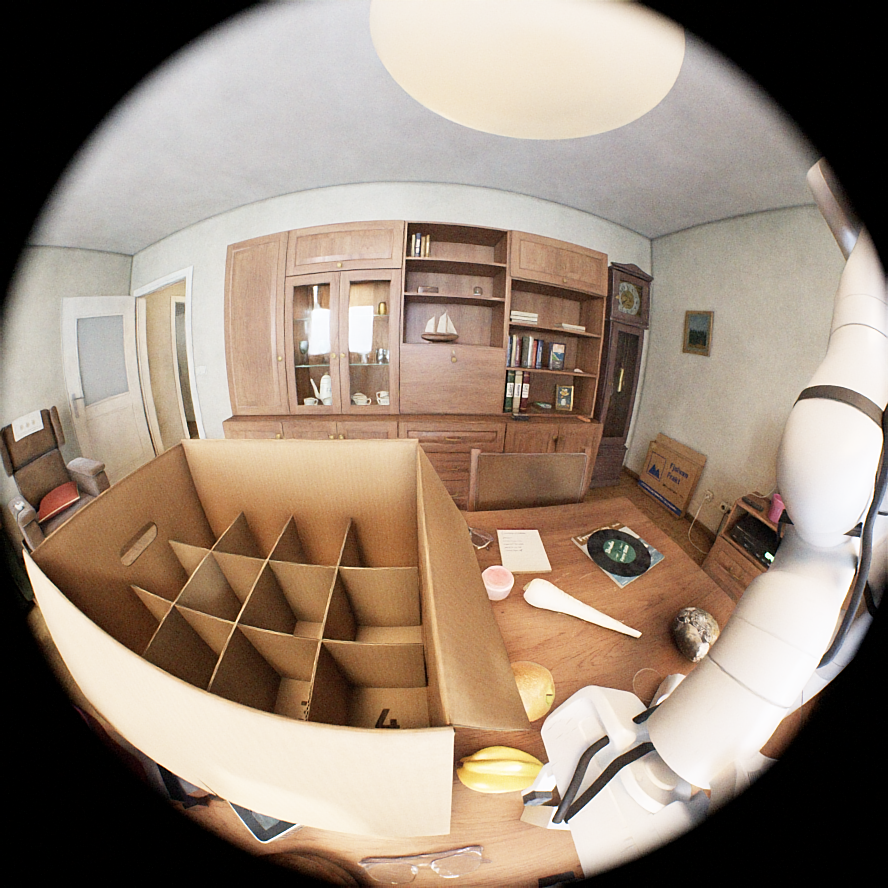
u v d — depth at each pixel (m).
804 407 0.058
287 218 1.524
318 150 1.000
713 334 1.379
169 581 0.241
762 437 1.005
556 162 1.135
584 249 1.501
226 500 0.375
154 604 0.170
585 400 2.013
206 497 0.366
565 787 0.060
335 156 1.106
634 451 2.451
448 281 1.844
